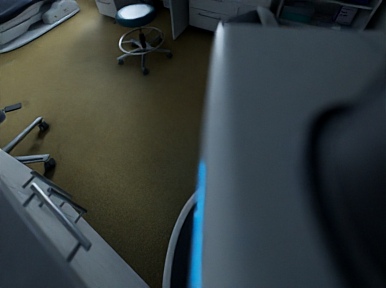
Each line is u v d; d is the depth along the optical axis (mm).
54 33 2194
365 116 60
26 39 2024
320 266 53
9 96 1426
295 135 85
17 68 1689
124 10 1546
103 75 1614
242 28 169
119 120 1258
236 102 100
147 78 1584
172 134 1177
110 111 1316
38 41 2054
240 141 83
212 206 68
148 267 731
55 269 231
